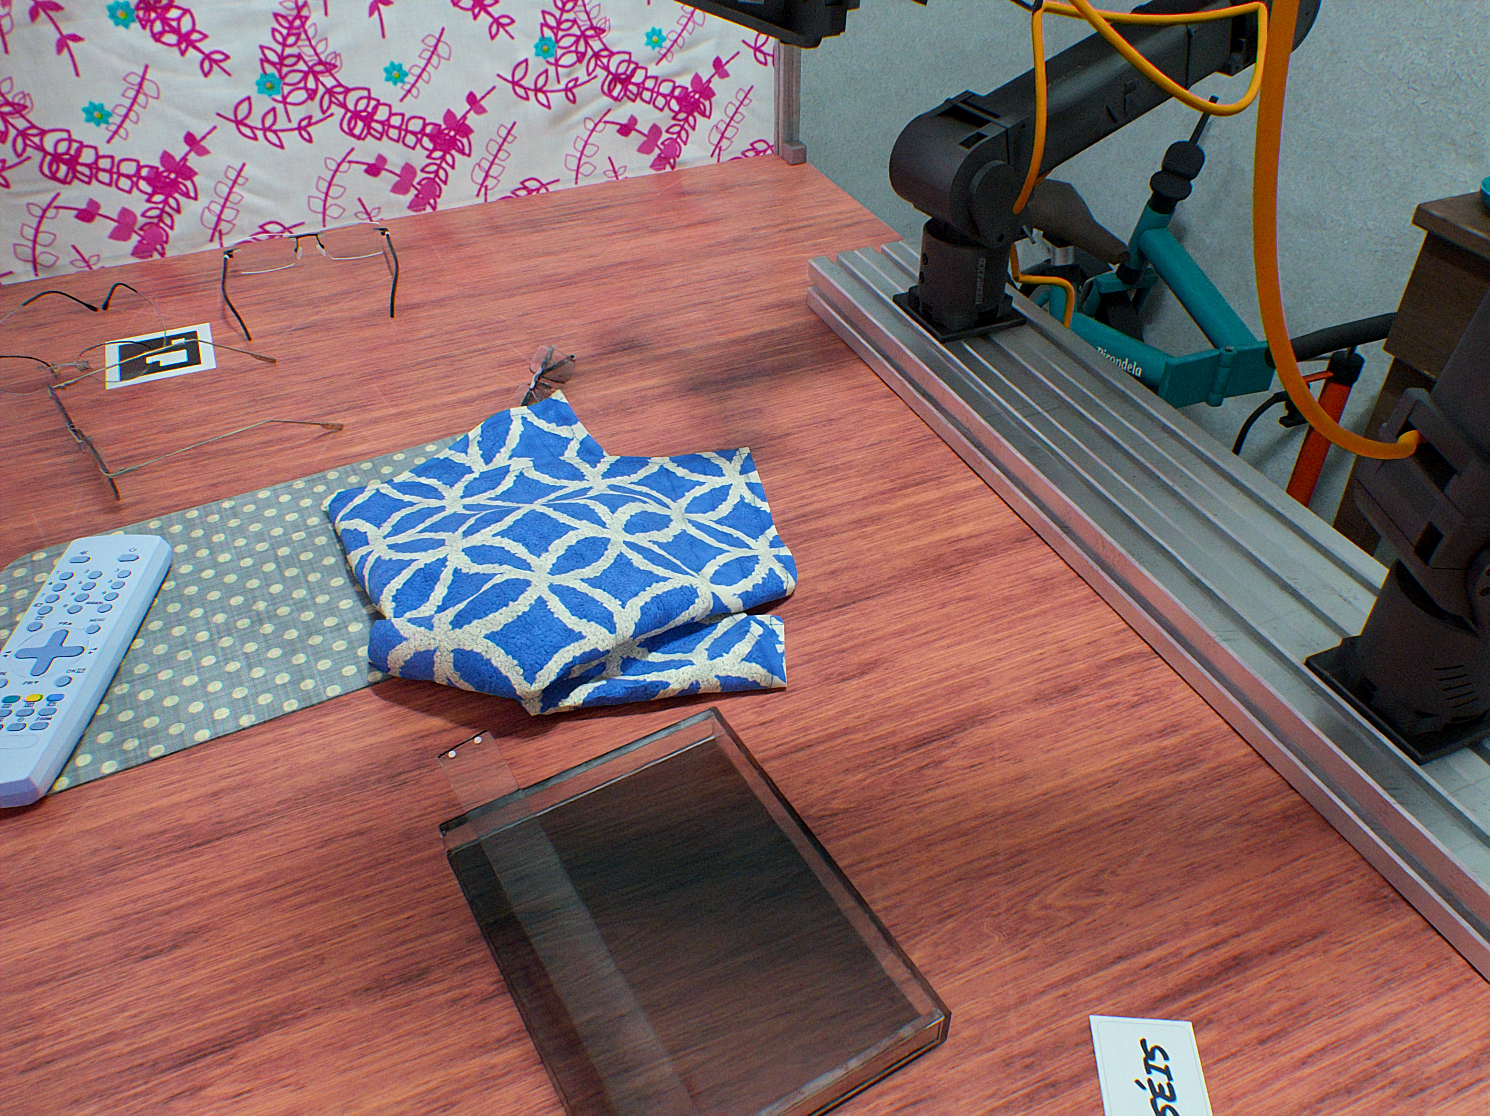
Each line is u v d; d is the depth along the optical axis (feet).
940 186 2.418
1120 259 5.229
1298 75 5.292
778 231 3.447
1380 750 1.751
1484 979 1.584
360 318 3.062
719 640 2.041
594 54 3.502
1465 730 1.726
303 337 2.987
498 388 2.786
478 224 3.508
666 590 2.018
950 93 6.806
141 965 1.622
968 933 1.647
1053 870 1.726
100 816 1.821
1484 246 3.601
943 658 2.069
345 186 3.441
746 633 2.038
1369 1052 1.507
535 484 2.411
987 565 2.264
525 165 3.617
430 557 2.079
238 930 1.663
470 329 3.010
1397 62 4.815
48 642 2.006
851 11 6.291
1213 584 2.013
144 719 1.969
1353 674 1.802
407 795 1.846
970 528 2.353
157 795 1.852
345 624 2.145
